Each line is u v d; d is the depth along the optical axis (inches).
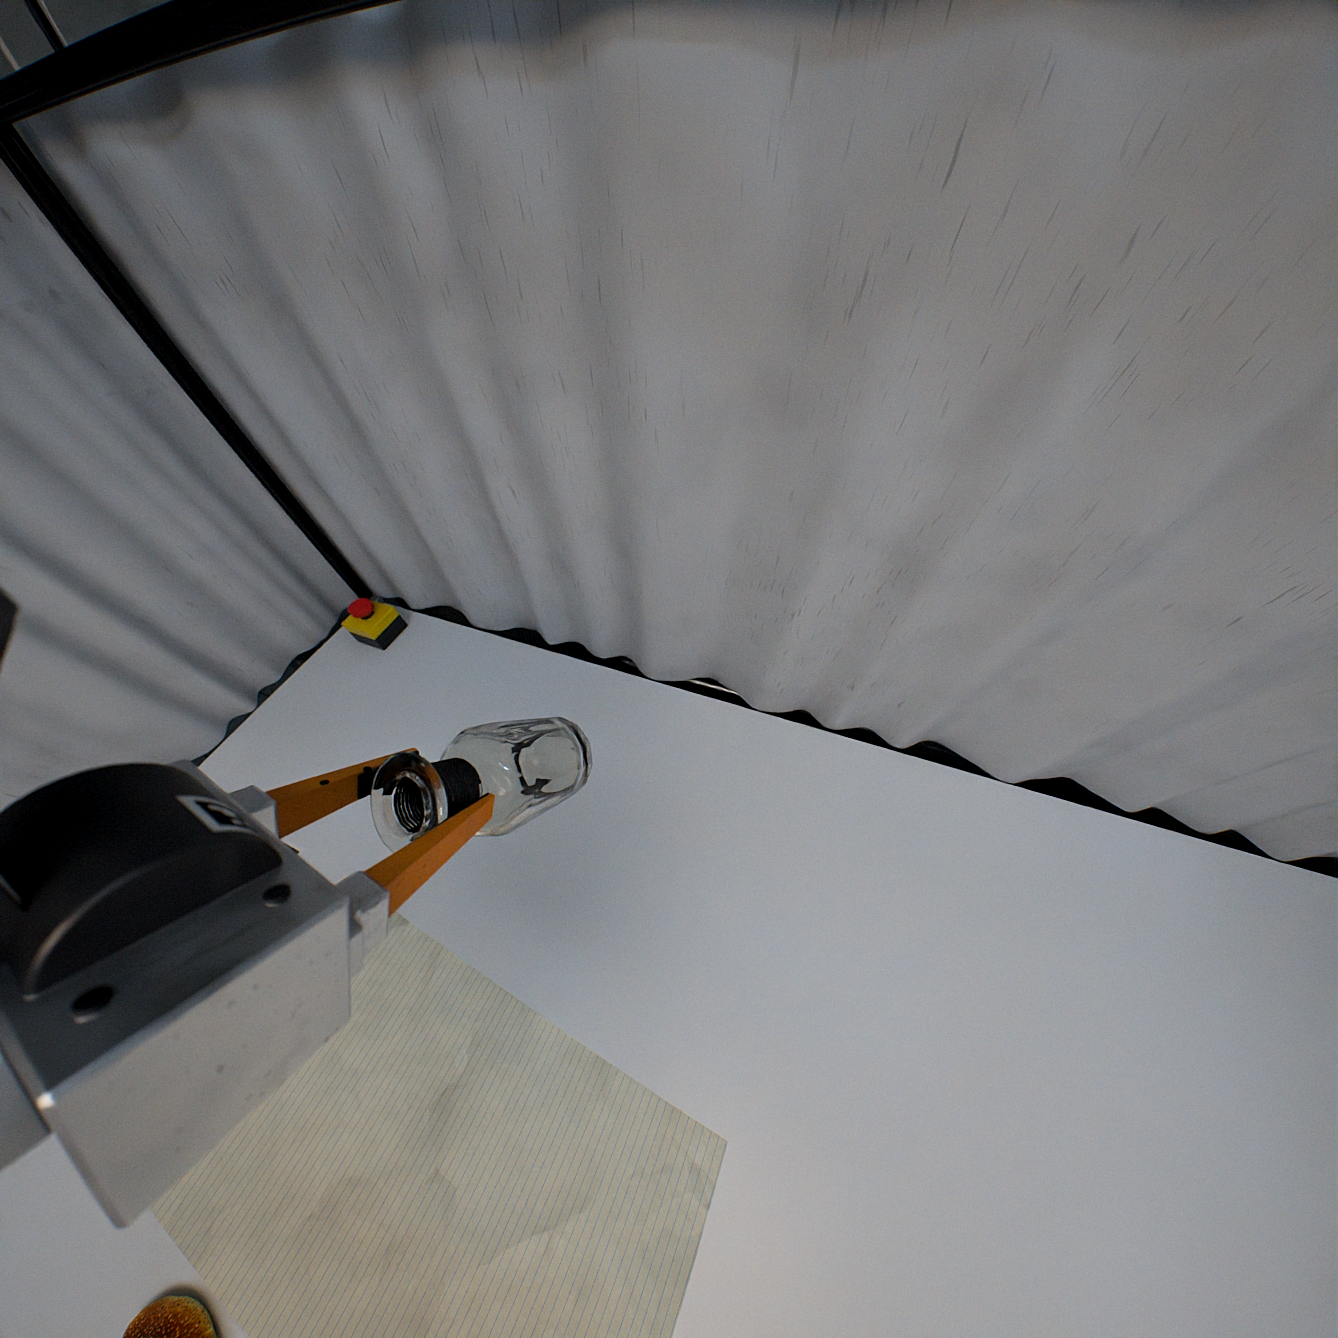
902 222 8.40
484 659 28.07
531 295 12.20
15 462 14.95
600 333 12.49
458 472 19.62
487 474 18.35
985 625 15.65
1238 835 23.16
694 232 9.72
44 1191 13.03
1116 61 6.01
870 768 22.82
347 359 15.73
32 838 3.30
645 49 7.58
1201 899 18.31
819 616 17.95
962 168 7.42
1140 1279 11.68
